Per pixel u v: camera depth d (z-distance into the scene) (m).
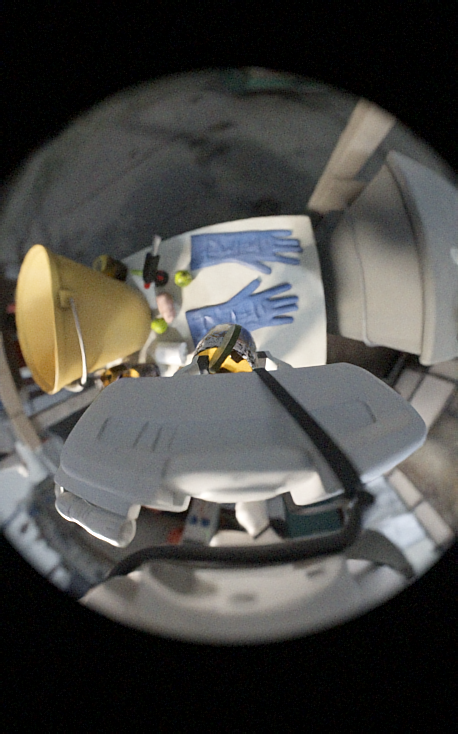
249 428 0.054
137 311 0.277
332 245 0.300
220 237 0.269
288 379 0.077
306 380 0.074
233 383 0.078
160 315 0.338
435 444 0.250
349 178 0.136
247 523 0.295
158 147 1.034
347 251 0.250
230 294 0.307
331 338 0.782
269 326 0.311
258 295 0.293
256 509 0.321
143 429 0.054
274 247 0.261
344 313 0.331
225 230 0.270
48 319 0.188
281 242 0.256
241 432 0.053
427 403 0.380
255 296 0.294
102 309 0.178
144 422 0.057
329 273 0.360
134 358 0.380
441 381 0.337
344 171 0.124
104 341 0.197
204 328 0.325
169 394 0.072
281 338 0.316
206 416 0.058
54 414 0.249
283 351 0.323
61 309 0.106
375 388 0.057
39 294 0.149
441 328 0.093
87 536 0.564
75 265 0.131
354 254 0.231
